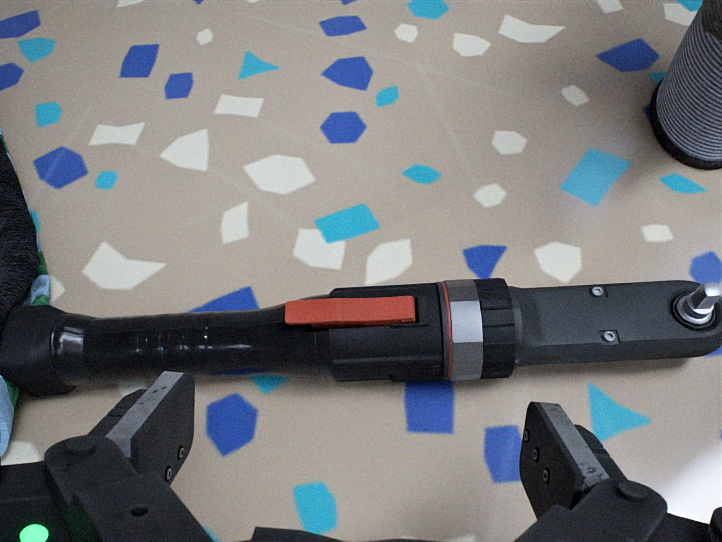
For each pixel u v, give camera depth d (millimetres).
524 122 302
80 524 90
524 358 212
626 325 212
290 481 216
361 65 330
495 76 320
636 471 212
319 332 209
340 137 302
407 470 216
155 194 289
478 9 350
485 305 205
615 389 228
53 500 105
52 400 236
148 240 275
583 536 89
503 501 209
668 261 256
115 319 223
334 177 289
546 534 89
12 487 106
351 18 351
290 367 215
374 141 300
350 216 276
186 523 85
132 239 275
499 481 212
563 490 124
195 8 363
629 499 108
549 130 298
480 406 227
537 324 213
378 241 268
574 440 132
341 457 219
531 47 331
